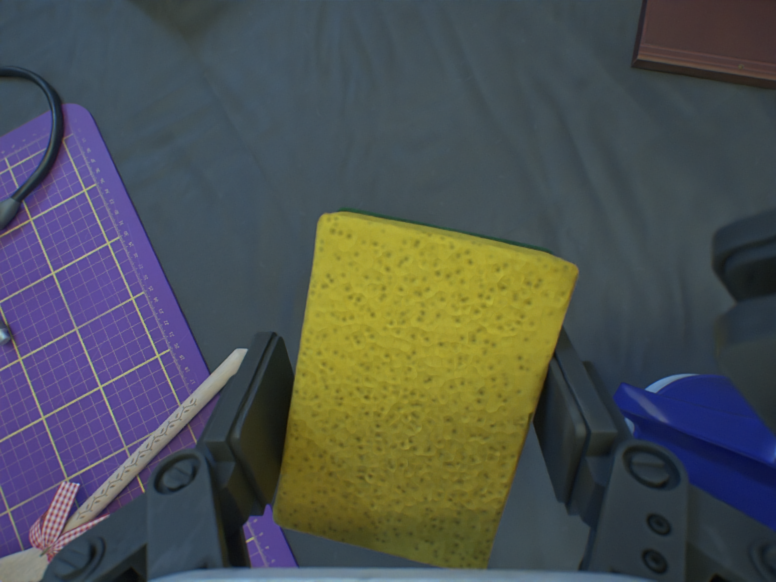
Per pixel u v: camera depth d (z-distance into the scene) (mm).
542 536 276
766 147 295
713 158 297
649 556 64
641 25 306
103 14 347
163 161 327
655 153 300
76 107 335
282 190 317
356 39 328
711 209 293
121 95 337
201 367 303
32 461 303
